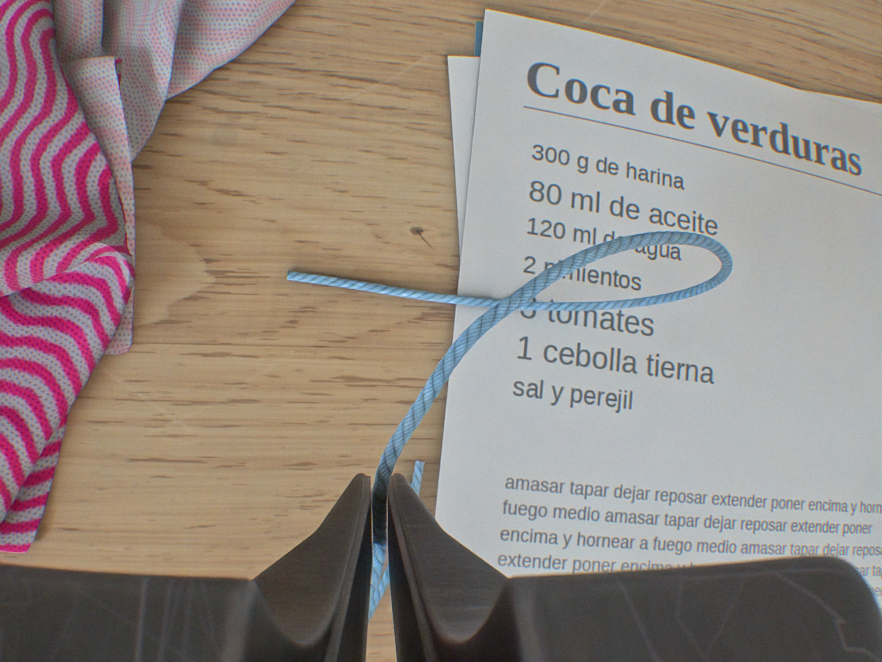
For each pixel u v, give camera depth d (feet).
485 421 0.806
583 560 0.805
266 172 0.808
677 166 0.888
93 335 0.722
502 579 0.292
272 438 0.774
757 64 0.944
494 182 0.843
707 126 0.904
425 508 0.395
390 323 0.811
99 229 0.696
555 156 0.860
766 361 0.876
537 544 0.799
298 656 0.164
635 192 0.872
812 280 0.903
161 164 0.788
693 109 0.904
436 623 0.235
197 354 0.771
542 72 0.872
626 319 0.849
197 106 0.803
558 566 0.800
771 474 0.859
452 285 0.828
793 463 0.866
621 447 0.829
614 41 0.897
